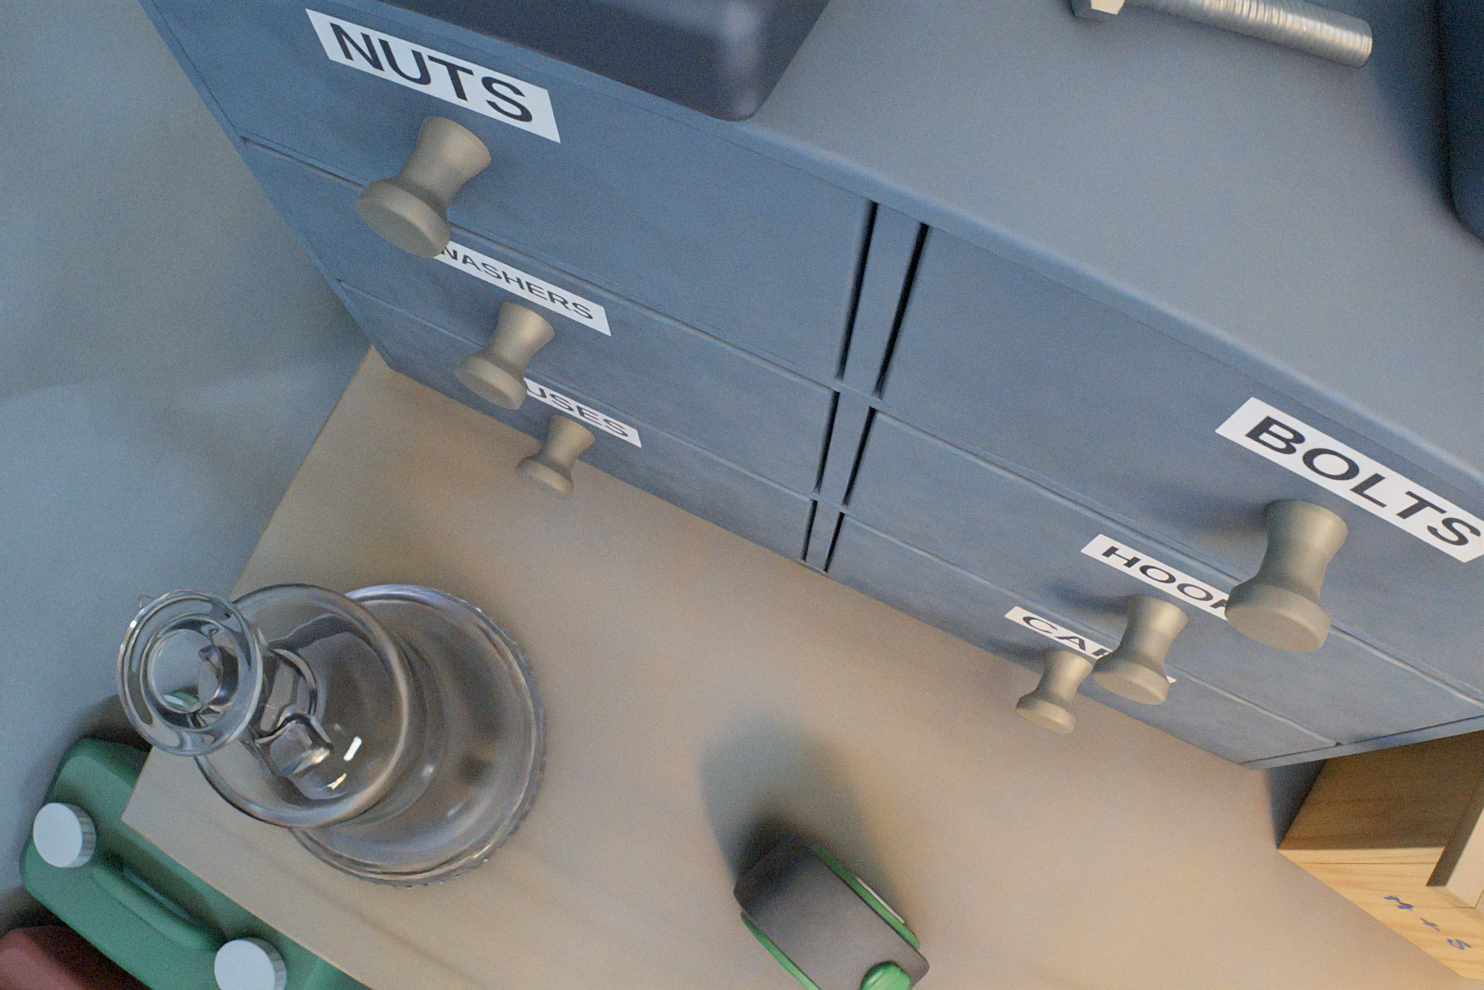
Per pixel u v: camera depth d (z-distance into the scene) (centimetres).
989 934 41.2
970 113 18.0
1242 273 17.2
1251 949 40.9
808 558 43.9
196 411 97.4
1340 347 16.9
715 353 28.4
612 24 15.8
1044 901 41.6
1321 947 40.9
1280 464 19.9
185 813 41.7
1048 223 17.4
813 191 19.3
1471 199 16.6
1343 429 17.8
